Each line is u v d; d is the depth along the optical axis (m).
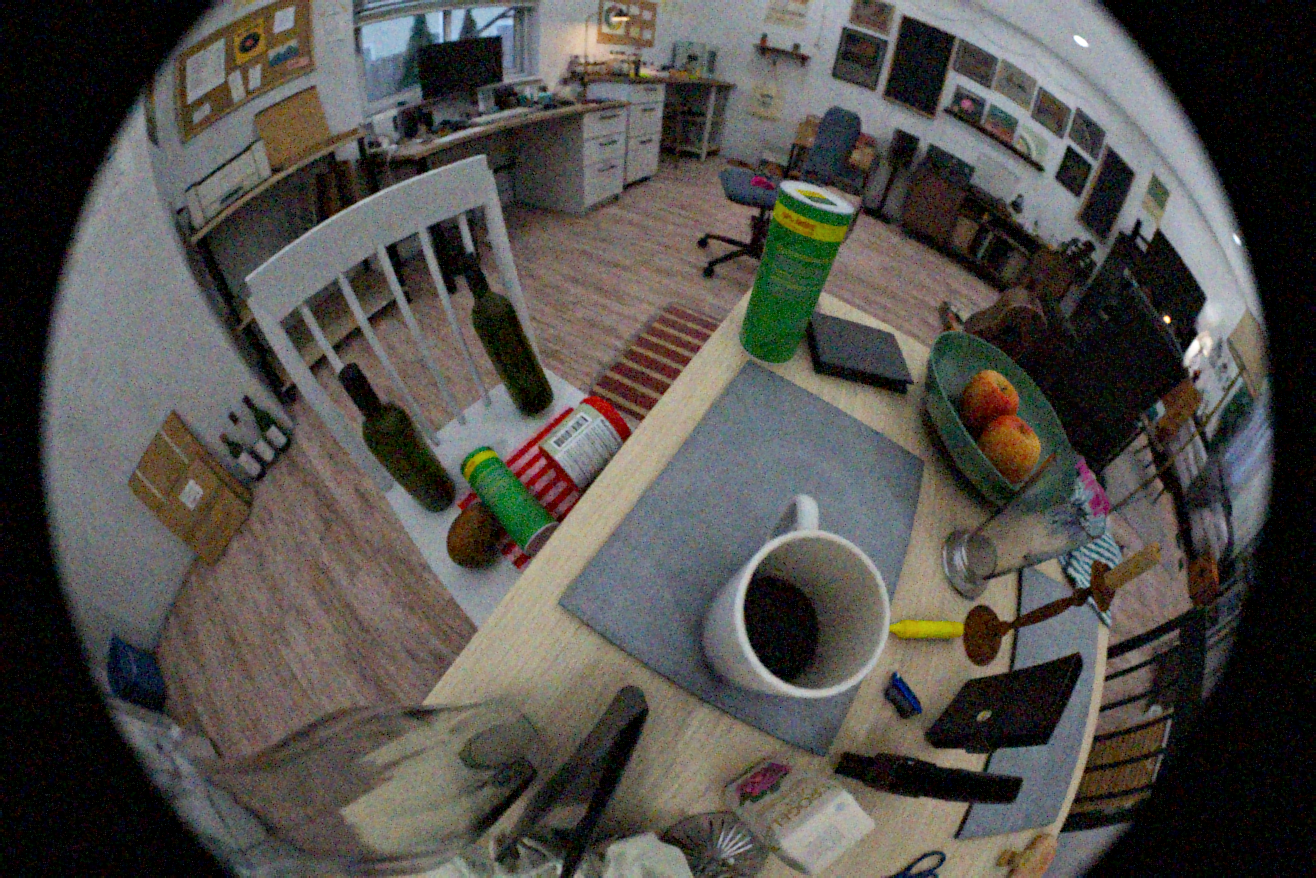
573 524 0.273
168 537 0.531
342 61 0.716
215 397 0.708
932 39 1.394
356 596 0.811
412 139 1.241
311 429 1.111
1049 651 0.197
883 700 0.202
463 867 0.097
